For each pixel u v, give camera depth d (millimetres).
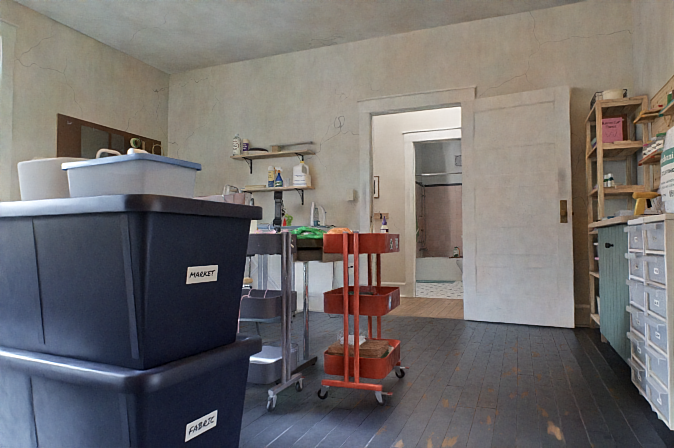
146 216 1079
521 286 3940
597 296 3625
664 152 1777
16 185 3882
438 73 4388
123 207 1044
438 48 4396
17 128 3897
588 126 3824
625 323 2425
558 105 3828
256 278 5060
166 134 5565
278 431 1745
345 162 4713
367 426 1791
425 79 4433
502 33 4182
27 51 3986
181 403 1169
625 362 2705
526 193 3942
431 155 9330
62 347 1238
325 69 4833
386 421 1839
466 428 1766
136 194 1043
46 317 1258
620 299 2541
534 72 4070
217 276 1320
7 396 1291
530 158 3935
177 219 1161
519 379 2388
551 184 3839
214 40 4685
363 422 1830
